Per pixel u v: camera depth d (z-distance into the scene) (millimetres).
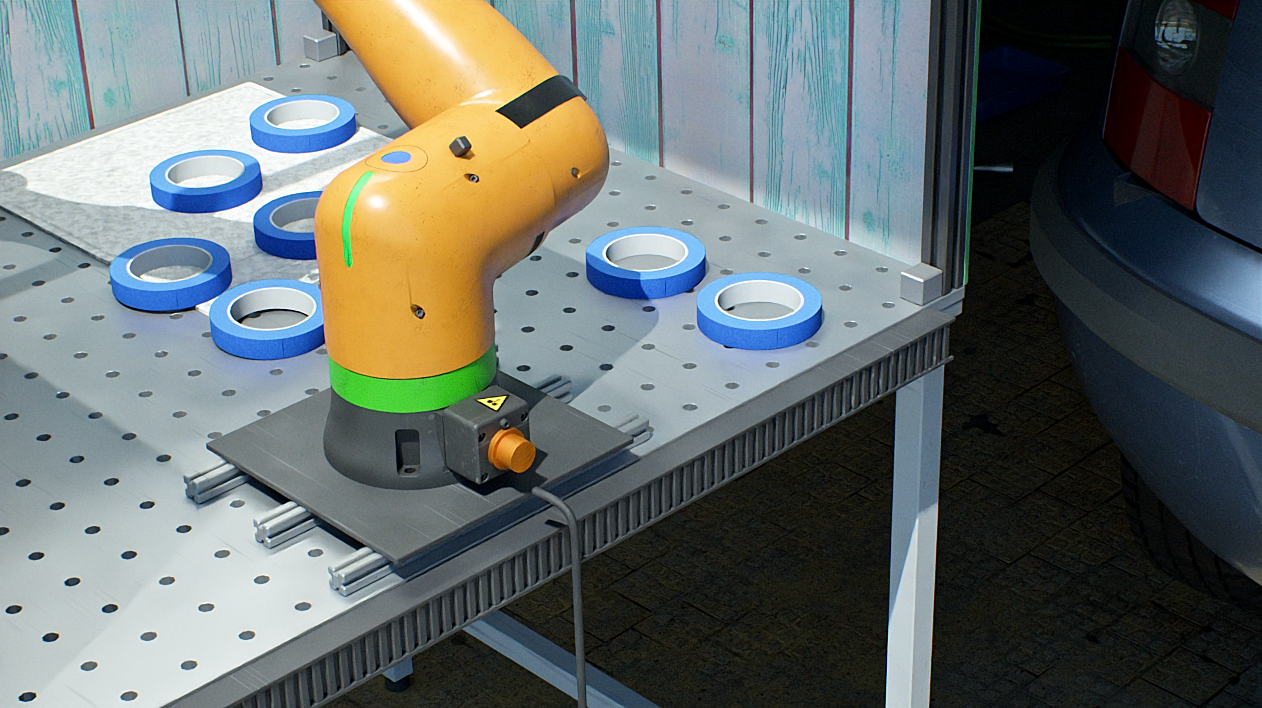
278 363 2130
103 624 1781
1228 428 2215
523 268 2281
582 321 2181
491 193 1845
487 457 1853
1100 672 3213
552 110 1939
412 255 1794
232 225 2377
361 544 1865
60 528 1900
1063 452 3716
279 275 2275
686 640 3309
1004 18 5367
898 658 2417
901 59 2173
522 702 3196
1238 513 2271
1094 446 3729
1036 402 3855
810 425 2072
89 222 2394
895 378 2144
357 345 1842
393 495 1877
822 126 2280
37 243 2365
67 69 2566
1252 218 2163
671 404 2042
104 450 2005
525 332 2166
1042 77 5023
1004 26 5306
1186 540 2826
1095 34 5263
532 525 1887
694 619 3352
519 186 1871
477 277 1840
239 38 2713
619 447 1936
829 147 2283
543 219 1904
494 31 1957
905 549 2348
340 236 1801
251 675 1723
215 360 2138
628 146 2504
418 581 1823
